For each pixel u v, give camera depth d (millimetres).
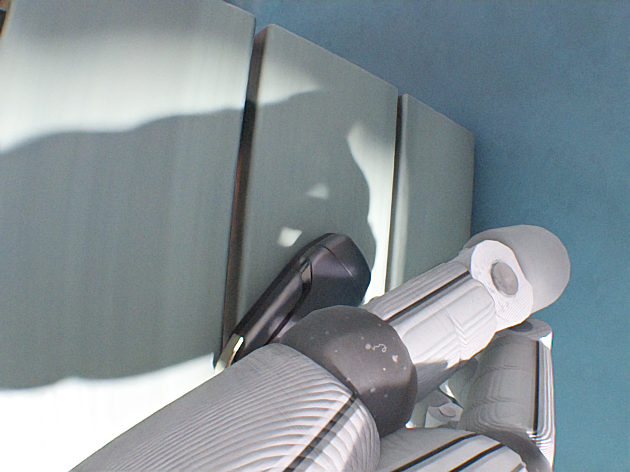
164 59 112
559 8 210
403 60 319
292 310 133
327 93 159
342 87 165
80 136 97
